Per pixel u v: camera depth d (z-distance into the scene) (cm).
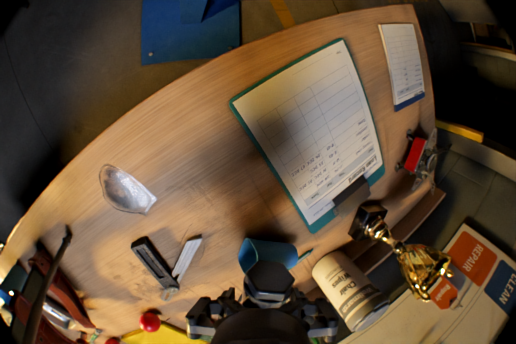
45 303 25.9
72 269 28.8
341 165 37.8
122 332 40.0
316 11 94.7
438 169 64.2
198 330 15.0
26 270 24.4
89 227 27.5
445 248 41.5
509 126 130.1
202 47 87.2
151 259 31.8
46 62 59.6
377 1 99.4
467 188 50.0
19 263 23.2
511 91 108.3
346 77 30.9
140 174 27.6
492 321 16.5
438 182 60.2
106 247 29.8
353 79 31.5
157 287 36.7
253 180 33.7
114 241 30.0
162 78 88.5
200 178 30.8
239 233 37.1
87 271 30.2
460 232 41.2
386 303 33.1
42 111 69.0
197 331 15.0
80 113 79.5
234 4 81.6
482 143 47.8
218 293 42.4
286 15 92.0
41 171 79.6
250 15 87.4
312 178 36.7
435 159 38.3
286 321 12.0
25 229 22.4
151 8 70.2
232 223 35.8
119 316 37.2
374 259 51.6
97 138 23.5
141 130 25.4
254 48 25.6
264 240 39.7
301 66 28.1
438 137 70.5
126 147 25.5
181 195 30.9
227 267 39.8
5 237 76.1
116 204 27.9
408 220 54.6
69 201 24.8
